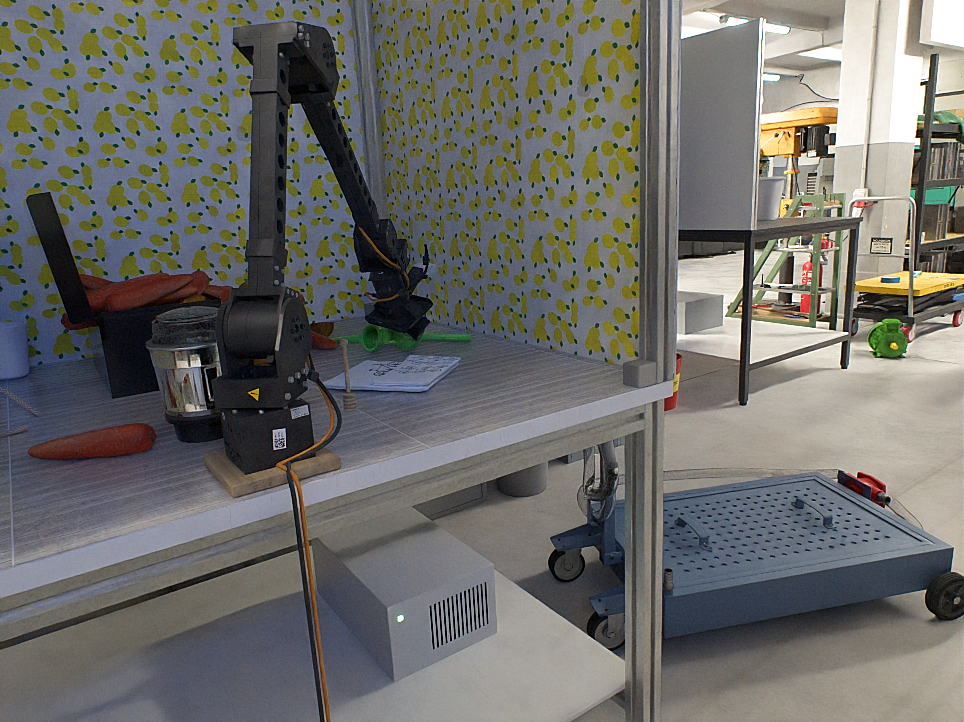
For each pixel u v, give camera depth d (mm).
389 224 1243
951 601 1754
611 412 1047
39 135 1406
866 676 1588
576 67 1174
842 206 4906
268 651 1417
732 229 3404
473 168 1477
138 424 888
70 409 1127
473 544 2286
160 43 1502
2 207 1391
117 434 876
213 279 1647
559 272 1305
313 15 1677
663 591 1635
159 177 1544
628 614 1228
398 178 1758
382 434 927
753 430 3197
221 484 781
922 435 3028
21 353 1359
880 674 1592
